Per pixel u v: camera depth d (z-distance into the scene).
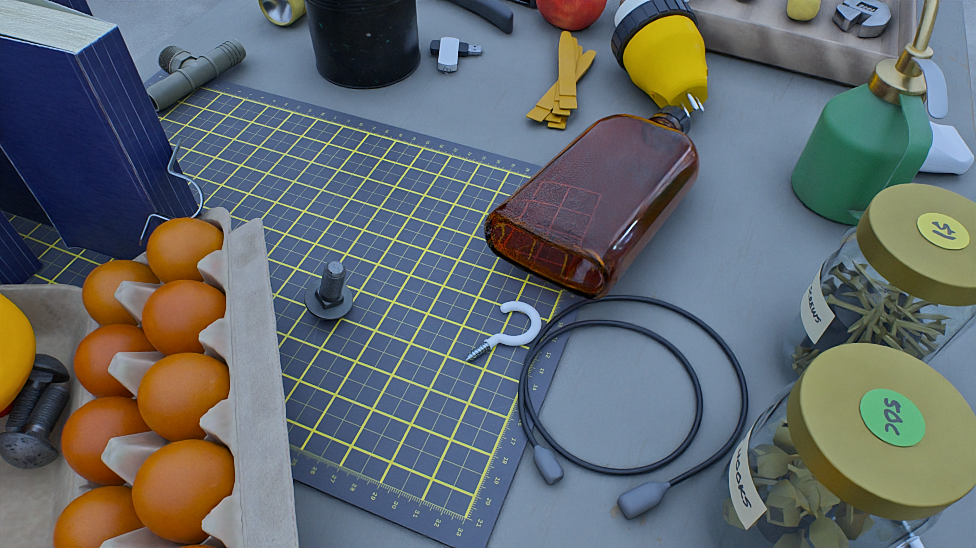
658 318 0.433
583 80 0.609
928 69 0.398
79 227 0.441
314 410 0.383
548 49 0.643
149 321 0.320
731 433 0.381
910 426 0.246
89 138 0.355
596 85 0.604
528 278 0.450
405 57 0.592
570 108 0.558
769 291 0.450
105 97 0.328
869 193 0.464
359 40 0.557
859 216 0.463
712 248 0.475
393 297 0.438
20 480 0.345
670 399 0.395
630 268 0.461
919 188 0.334
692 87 0.538
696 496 0.356
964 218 0.320
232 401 0.300
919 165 0.410
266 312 0.320
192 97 0.579
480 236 0.475
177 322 0.319
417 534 0.341
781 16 0.685
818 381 0.259
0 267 0.419
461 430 0.376
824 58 0.598
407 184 0.509
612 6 0.700
